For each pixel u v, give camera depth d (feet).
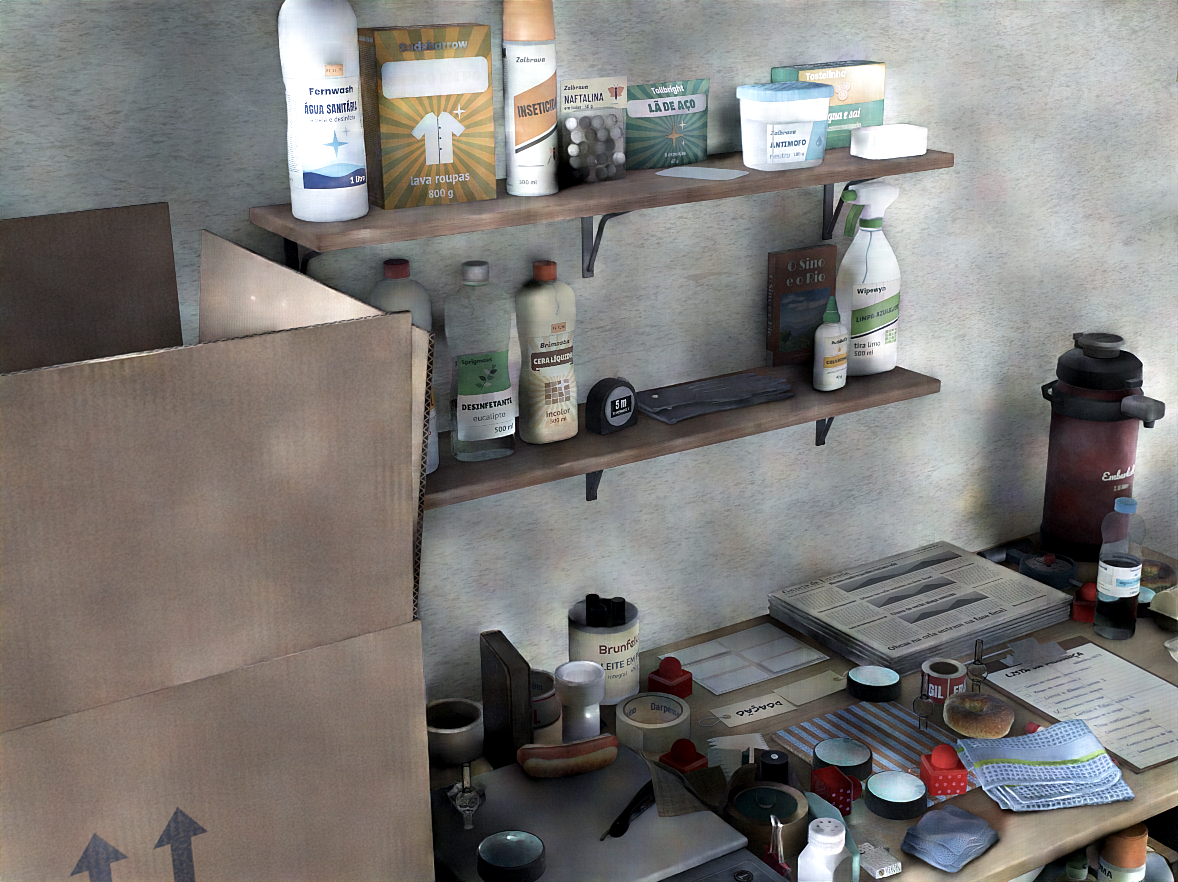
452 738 6.810
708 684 7.504
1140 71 8.851
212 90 6.087
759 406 7.287
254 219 6.226
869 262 7.550
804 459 8.268
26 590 4.046
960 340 8.656
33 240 5.768
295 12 5.719
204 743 4.483
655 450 6.814
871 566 8.484
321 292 5.168
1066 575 8.455
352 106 5.884
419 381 4.621
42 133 5.796
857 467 8.492
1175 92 9.054
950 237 8.408
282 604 4.480
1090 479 8.680
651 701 7.175
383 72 6.008
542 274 6.633
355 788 4.801
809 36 7.553
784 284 7.780
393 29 6.016
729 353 7.807
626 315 7.412
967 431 8.881
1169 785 6.617
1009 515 9.265
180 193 6.126
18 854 4.270
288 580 4.461
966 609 7.957
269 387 4.207
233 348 4.109
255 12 6.096
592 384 7.412
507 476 6.451
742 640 7.955
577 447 6.779
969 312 8.636
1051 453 8.840
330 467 4.400
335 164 5.878
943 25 7.986
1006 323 8.816
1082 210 8.902
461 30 6.103
